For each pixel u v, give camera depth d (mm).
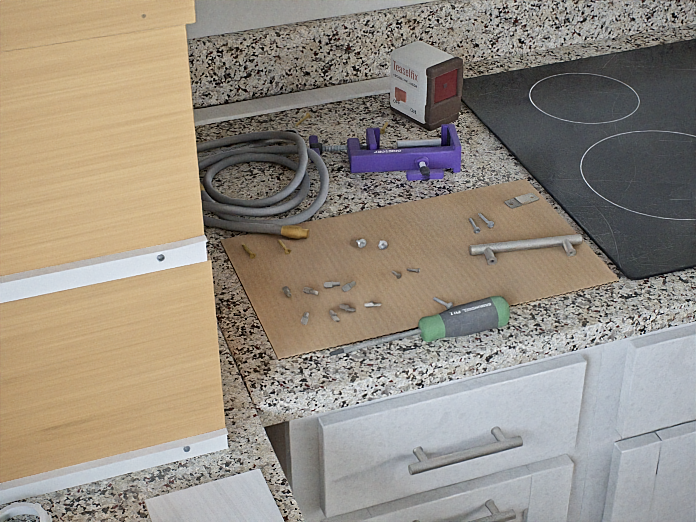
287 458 1388
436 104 1714
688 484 1623
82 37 938
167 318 1108
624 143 1689
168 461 1200
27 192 995
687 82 1835
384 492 1423
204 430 1195
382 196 1594
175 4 949
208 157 1656
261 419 1280
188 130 1014
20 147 972
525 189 1598
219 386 1172
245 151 1670
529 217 1543
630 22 1968
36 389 1102
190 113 1007
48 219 1015
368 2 1815
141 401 1150
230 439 1227
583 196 1579
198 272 1093
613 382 1485
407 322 1373
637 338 1454
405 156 1619
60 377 1104
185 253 1077
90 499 1162
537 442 1467
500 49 1912
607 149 1676
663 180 1609
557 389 1428
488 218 1542
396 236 1510
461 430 1411
